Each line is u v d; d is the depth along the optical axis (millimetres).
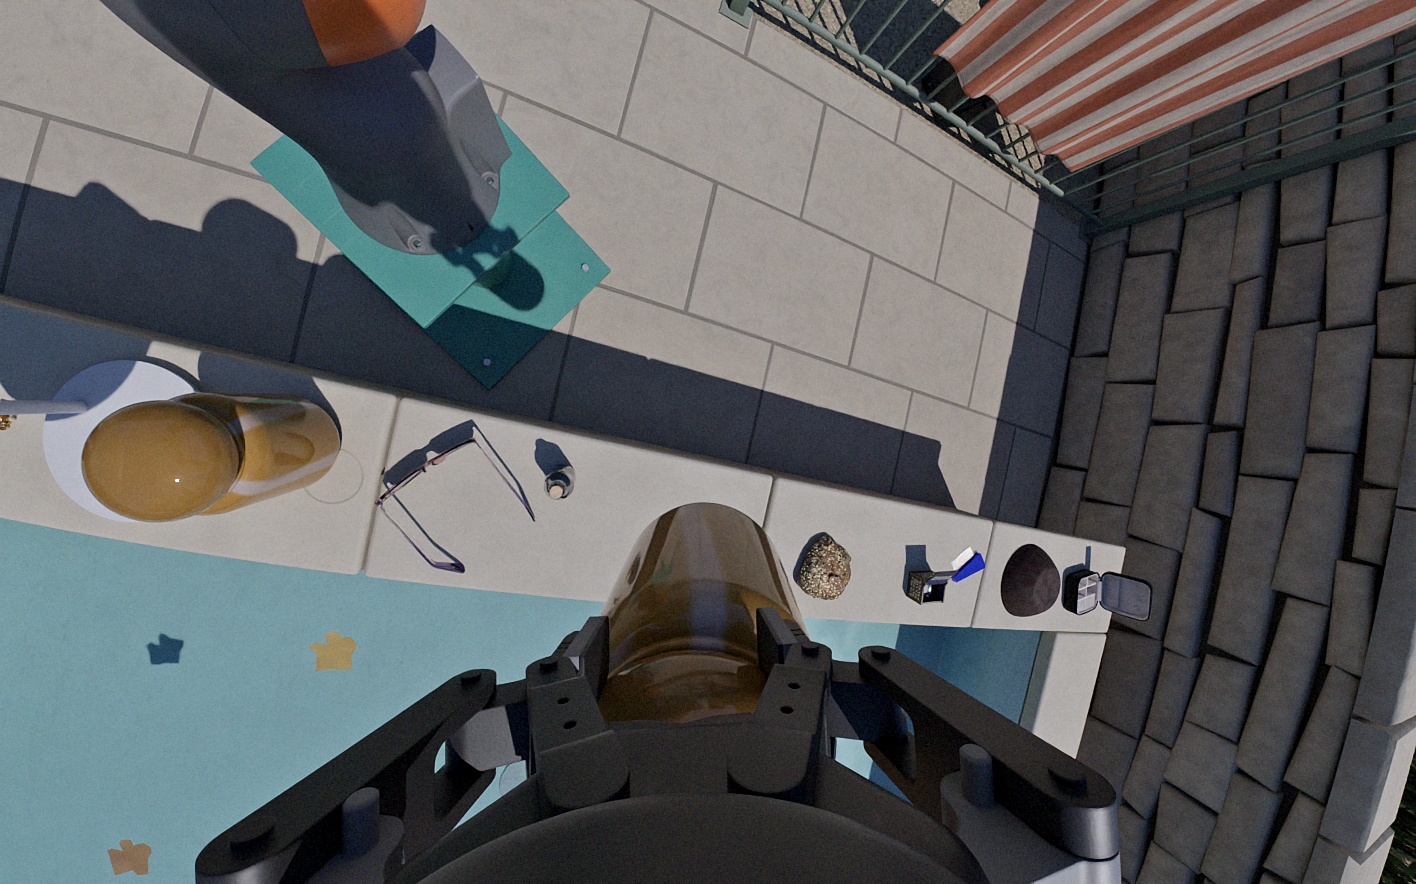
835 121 1268
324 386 474
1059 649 971
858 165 1304
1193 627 1168
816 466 1312
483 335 970
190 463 294
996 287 1536
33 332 374
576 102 1019
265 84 309
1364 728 819
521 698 95
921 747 79
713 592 164
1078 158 1326
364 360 901
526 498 557
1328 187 1065
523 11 964
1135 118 1137
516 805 57
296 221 843
